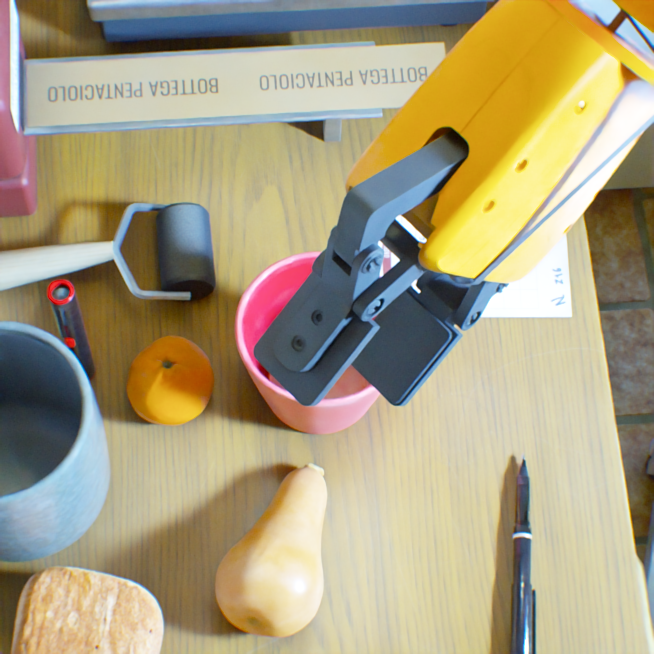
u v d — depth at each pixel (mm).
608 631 1113
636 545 2073
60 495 1020
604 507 1147
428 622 1112
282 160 1249
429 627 1111
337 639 1106
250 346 1114
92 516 1101
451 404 1174
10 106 1108
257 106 1179
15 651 1068
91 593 1078
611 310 2200
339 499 1145
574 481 1154
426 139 591
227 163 1247
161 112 1175
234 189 1238
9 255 1180
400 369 684
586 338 1197
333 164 1248
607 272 2221
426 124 591
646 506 2093
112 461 1152
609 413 1174
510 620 1114
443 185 591
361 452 1159
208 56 1194
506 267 645
